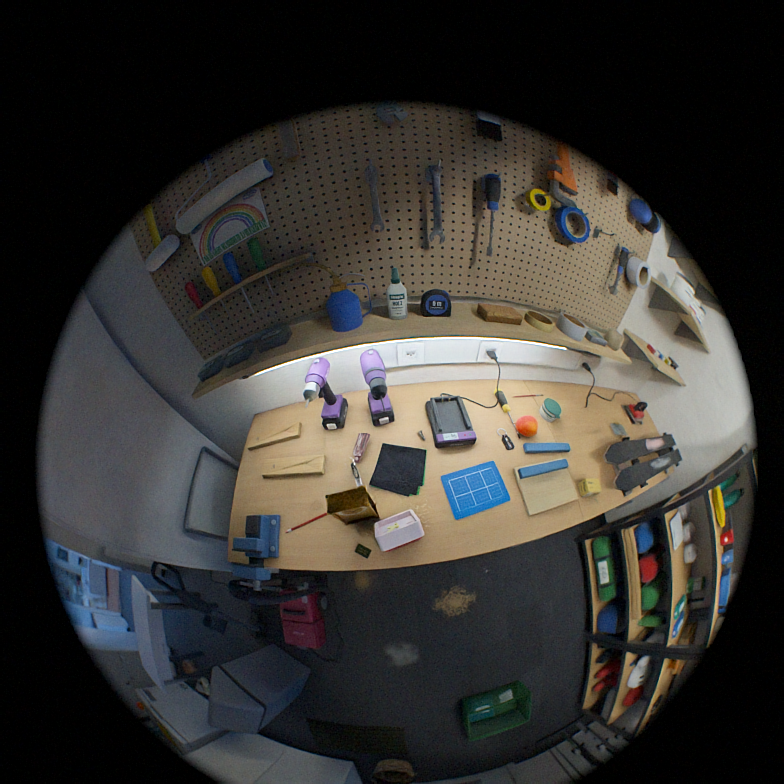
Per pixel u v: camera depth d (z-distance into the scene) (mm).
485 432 632
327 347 404
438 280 382
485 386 723
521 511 512
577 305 365
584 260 213
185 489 606
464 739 535
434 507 541
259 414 756
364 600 1187
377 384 451
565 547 1187
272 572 1163
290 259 254
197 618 1016
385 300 452
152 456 426
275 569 1208
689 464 322
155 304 180
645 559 512
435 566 1261
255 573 395
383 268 347
